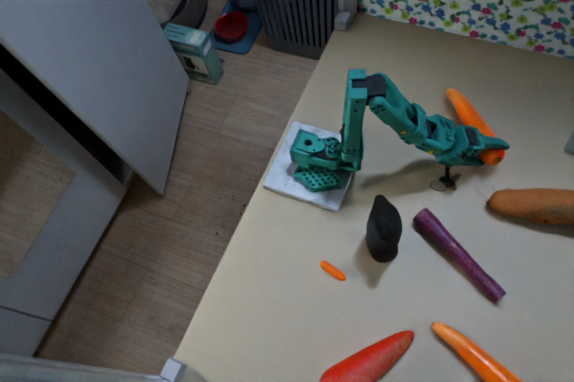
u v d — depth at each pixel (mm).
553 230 771
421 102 903
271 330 761
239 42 2004
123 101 1366
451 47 947
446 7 912
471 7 889
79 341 1556
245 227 841
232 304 786
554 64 901
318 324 756
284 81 1892
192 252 1637
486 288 725
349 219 823
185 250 1643
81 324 1579
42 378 419
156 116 1583
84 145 1762
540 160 824
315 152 791
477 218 795
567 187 798
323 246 808
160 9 2024
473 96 894
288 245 817
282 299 779
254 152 1772
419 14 953
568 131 840
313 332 751
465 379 697
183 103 1803
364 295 766
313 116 920
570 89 875
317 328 753
